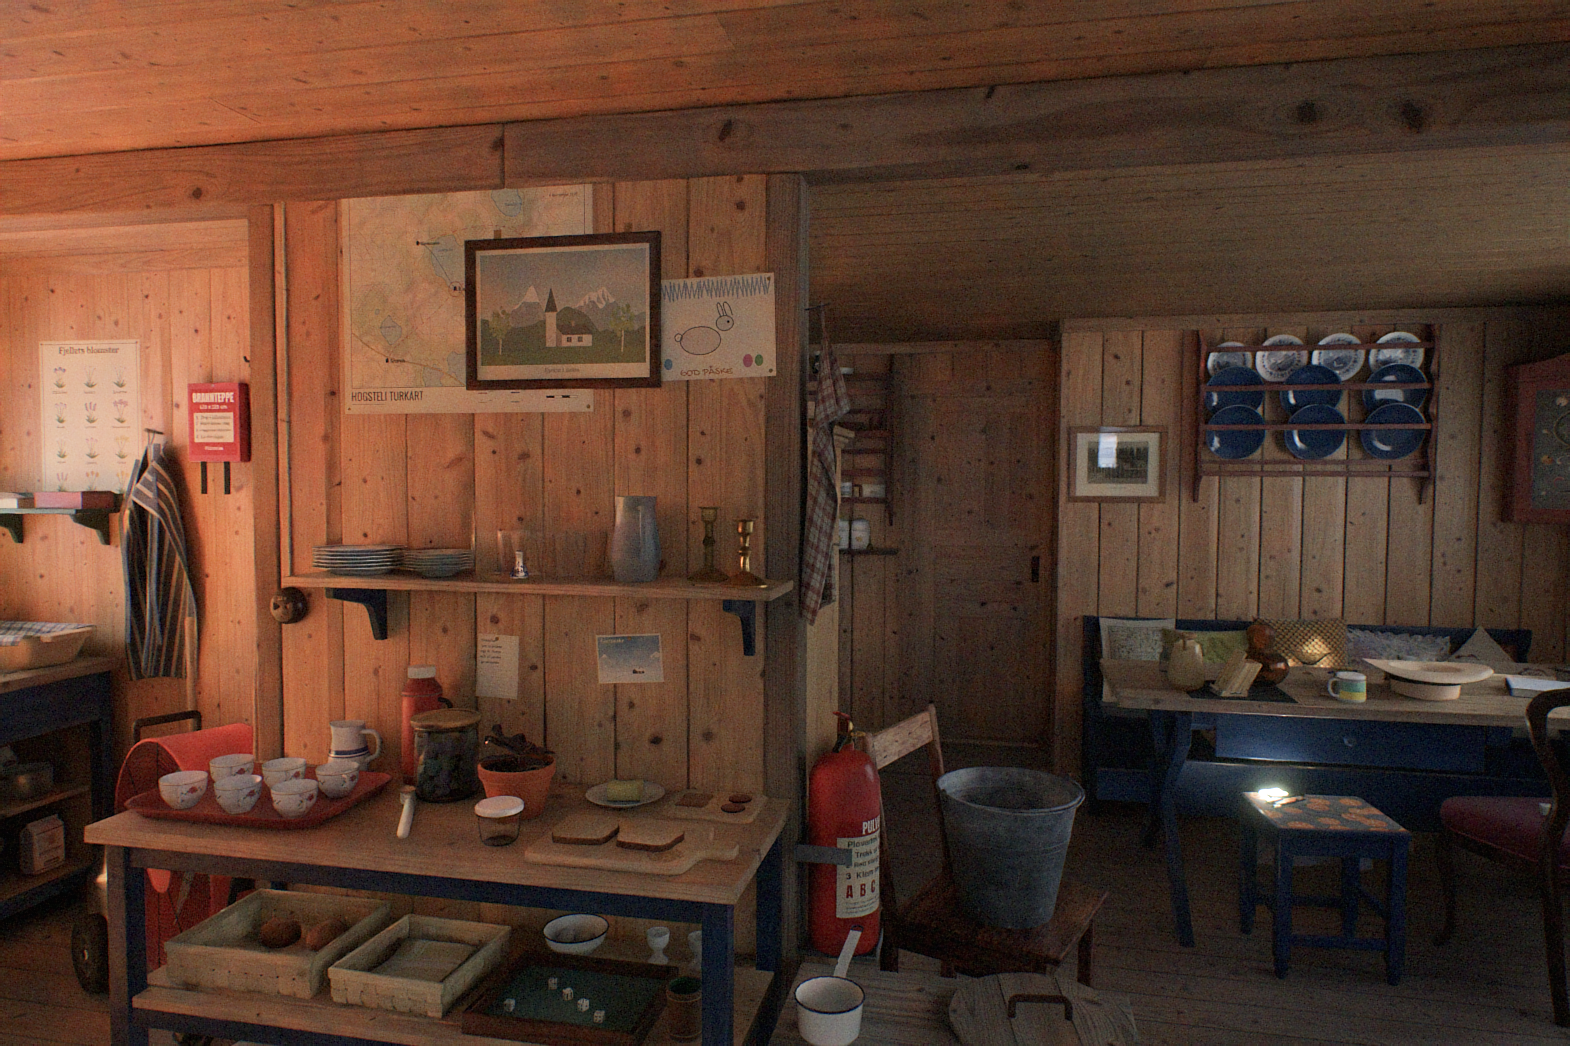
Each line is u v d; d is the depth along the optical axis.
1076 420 4.617
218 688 3.375
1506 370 4.240
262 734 2.312
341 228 2.211
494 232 2.132
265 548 2.287
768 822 1.911
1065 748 4.695
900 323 4.767
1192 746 4.173
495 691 2.182
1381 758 3.082
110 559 3.437
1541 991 2.802
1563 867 2.683
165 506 3.278
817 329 4.966
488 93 1.955
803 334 2.042
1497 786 3.280
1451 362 4.281
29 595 3.515
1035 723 5.369
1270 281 3.732
